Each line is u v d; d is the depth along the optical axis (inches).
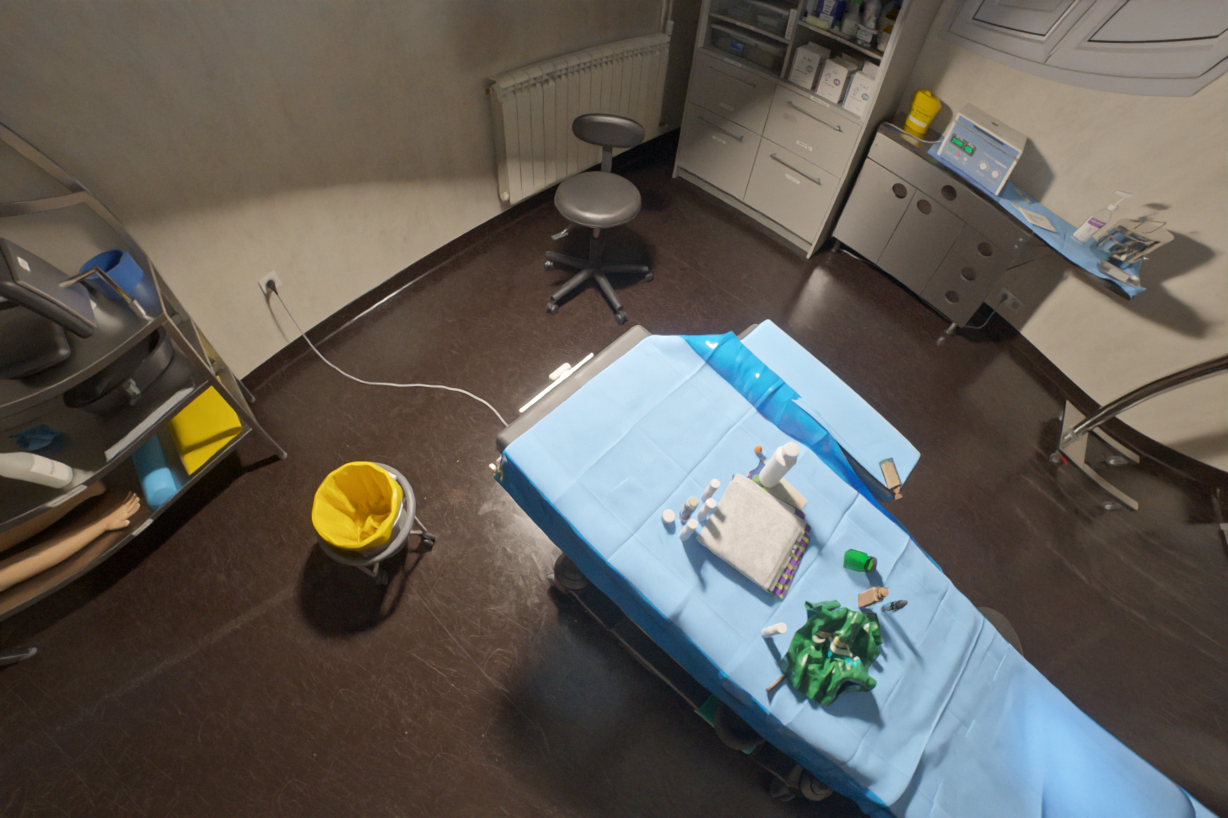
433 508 69.82
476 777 50.69
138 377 48.93
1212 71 55.38
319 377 80.74
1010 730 31.64
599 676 58.97
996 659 34.82
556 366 84.76
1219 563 69.29
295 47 47.85
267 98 49.81
